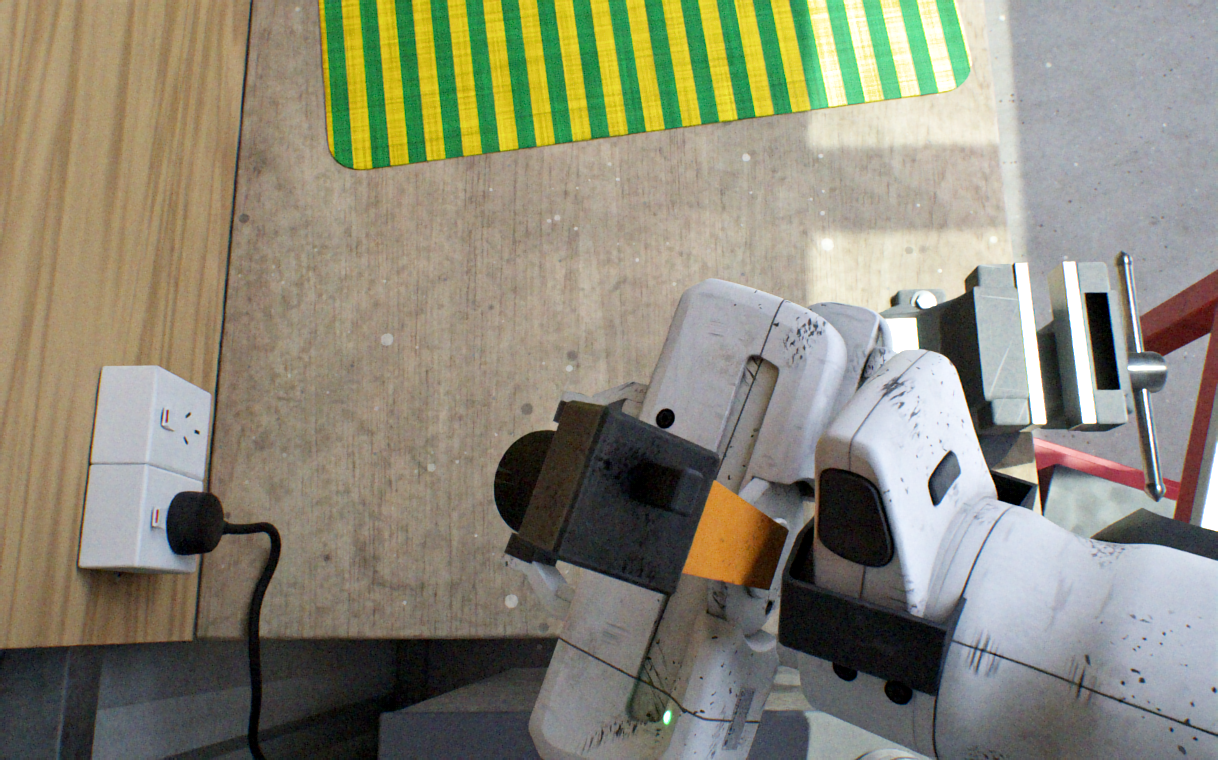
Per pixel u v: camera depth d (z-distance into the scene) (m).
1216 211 1.718
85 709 0.602
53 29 0.558
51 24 0.556
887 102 0.809
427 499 0.742
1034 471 0.733
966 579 0.311
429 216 0.797
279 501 0.745
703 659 0.358
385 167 0.809
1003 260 0.773
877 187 0.791
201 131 0.748
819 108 0.808
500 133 0.811
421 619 0.721
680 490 0.261
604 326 0.770
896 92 0.809
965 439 0.339
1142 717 0.276
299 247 0.794
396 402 0.761
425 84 0.824
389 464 0.749
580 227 0.791
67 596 0.563
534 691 1.011
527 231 0.791
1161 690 0.275
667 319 0.770
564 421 0.284
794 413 0.382
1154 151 1.749
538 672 1.394
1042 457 1.407
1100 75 1.787
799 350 0.389
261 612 0.726
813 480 0.389
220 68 0.784
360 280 0.786
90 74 0.596
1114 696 0.280
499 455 0.748
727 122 0.809
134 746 0.744
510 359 0.766
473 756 0.750
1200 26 1.805
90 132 0.595
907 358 0.335
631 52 0.825
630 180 0.799
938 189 0.789
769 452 0.382
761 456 0.383
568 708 0.390
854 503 0.308
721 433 0.396
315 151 0.814
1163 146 1.750
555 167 0.804
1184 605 0.285
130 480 0.582
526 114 0.815
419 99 0.821
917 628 0.301
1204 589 0.289
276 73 0.833
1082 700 0.286
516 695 0.957
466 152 0.808
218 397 0.767
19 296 0.524
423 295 0.781
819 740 0.745
